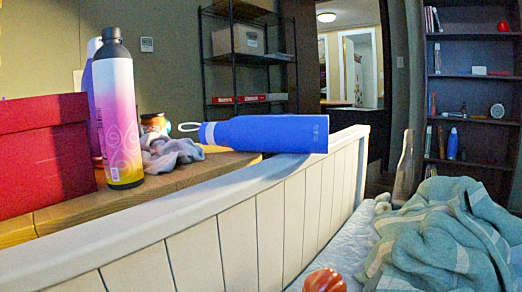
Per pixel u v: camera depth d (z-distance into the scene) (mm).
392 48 2174
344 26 4191
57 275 147
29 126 212
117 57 263
